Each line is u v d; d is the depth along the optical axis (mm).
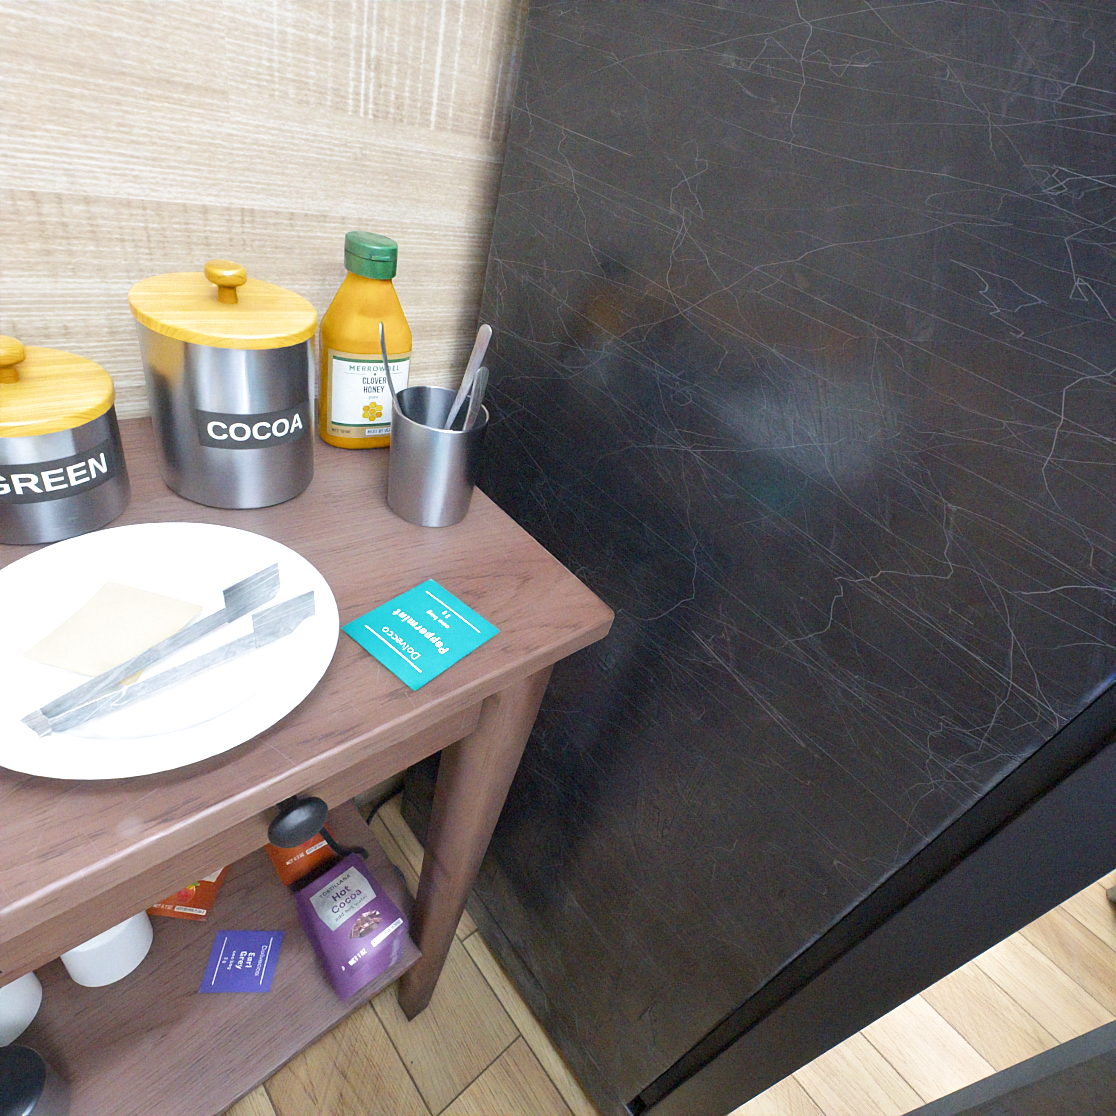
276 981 742
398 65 498
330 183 516
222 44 422
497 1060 933
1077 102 279
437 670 381
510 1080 919
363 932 728
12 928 249
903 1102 1020
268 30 434
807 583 438
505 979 1016
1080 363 302
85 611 340
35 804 273
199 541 391
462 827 591
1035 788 379
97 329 470
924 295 341
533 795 787
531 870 845
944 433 352
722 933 601
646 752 609
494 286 585
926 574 379
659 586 538
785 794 501
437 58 513
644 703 592
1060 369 308
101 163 418
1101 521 313
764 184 386
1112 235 283
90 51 385
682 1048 702
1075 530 321
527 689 495
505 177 538
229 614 356
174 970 727
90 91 395
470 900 1024
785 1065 588
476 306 682
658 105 421
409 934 814
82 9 373
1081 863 361
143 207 446
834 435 396
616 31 428
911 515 376
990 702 373
